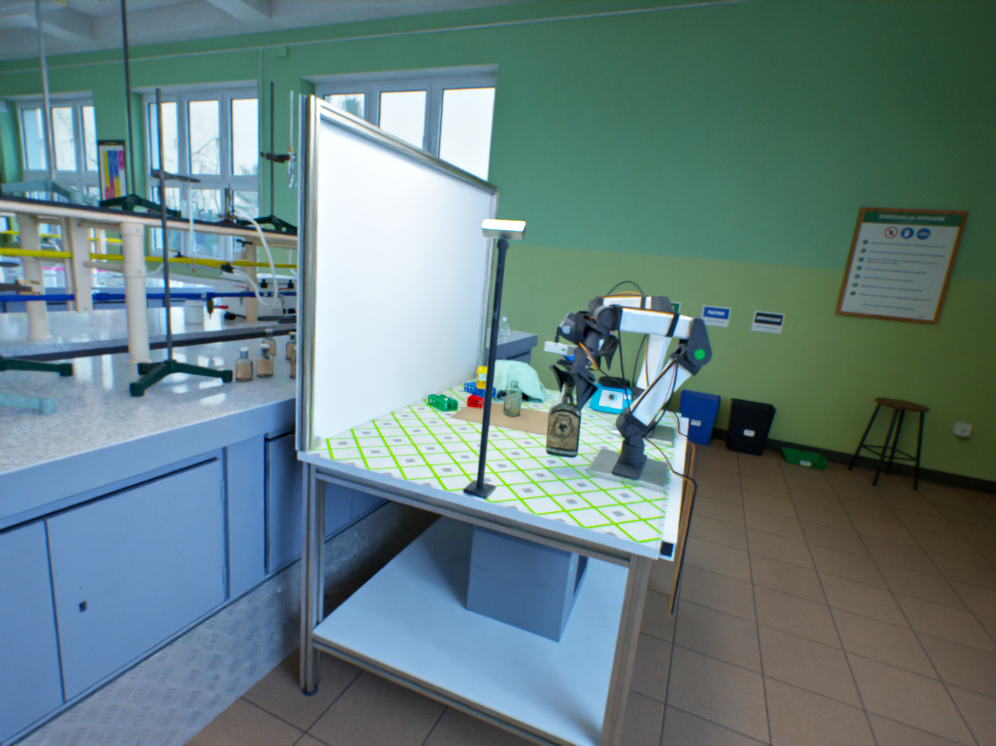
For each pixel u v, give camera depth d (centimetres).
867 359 392.3
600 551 109.6
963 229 356.5
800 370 411.4
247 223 229.4
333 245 134.7
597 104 440.1
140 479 110.2
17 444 96.8
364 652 139.2
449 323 206.1
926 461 387.8
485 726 146.5
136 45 646.7
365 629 147.4
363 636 144.7
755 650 188.1
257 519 143.0
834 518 307.6
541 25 448.0
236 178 642.0
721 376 435.6
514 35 458.6
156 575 117.5
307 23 535.6
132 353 164.3
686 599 214.6
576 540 110.2
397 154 154.4
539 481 129.7
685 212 426.3
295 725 141.3
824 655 189.0
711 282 427.0
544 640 149.9
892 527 302.9
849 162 377.1
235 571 138.8
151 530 114.5
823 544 273.9
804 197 391.6
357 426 157.8
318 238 129.1
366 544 196.4
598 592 175.1
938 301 368.2
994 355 361.9
